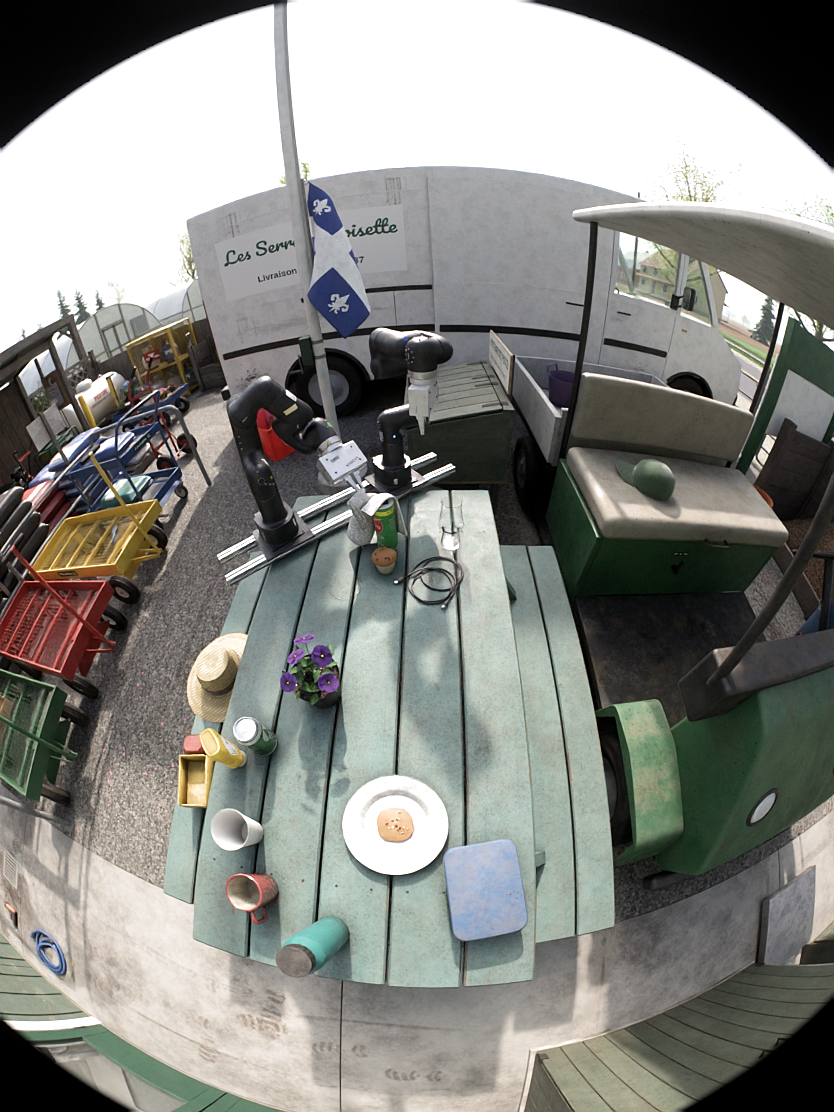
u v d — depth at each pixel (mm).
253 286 2310
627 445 1544
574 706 1076
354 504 1026
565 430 1474
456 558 1120
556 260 2035
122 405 3810
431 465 1757
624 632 1362
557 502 1645
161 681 1684
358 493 1024
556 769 954
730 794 560
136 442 2030
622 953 736
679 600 1434
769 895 627
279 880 570
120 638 1877
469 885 510
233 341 2717
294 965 310
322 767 741
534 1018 607
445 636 943
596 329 2503
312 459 2958
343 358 2994
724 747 633
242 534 2397
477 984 403
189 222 1670
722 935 608
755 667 558
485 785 695
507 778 700
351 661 913
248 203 1655
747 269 488
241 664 919
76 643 1371
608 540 1232
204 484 2904
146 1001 517
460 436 1620
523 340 2675
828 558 613
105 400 4537
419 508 1278
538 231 1853
